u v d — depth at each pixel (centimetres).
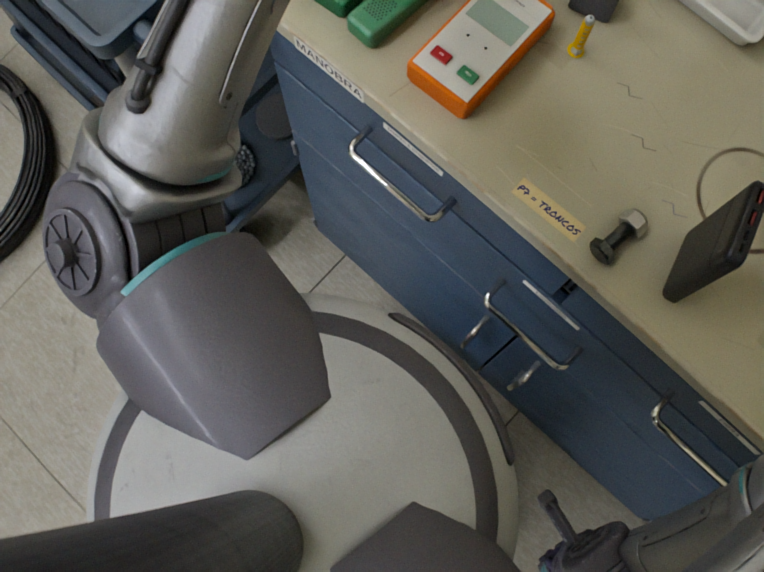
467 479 39.8
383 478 37.8
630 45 71.5
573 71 70.9
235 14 36.1
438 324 133.3
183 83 37.2
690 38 71.8
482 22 68.6
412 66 67.9
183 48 36.7
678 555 50.2
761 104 70.3
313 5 72.4
